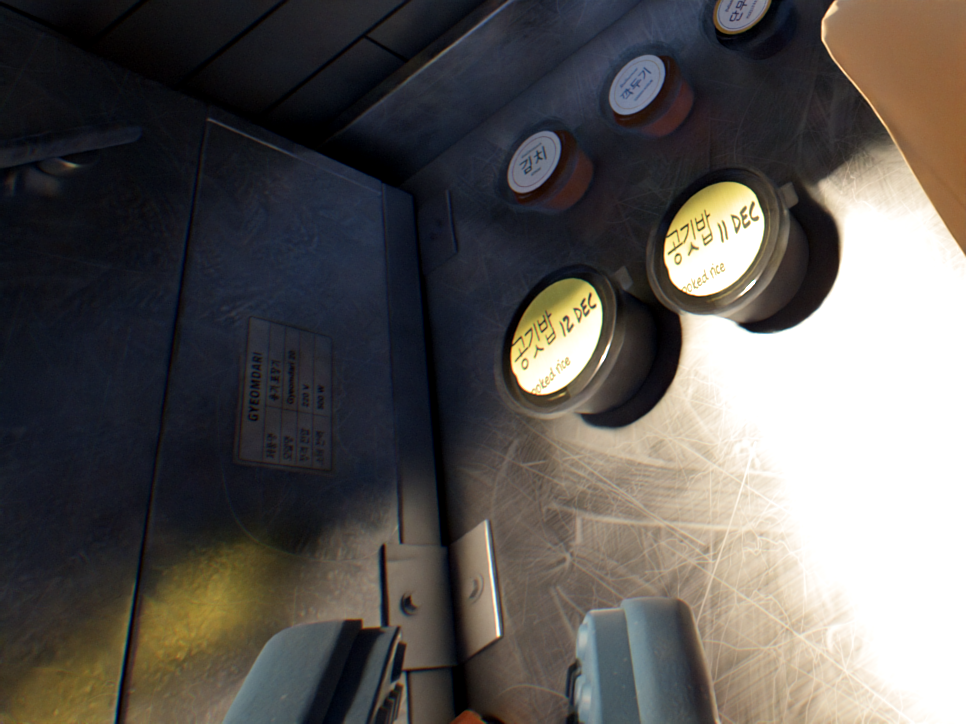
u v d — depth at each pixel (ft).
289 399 1.609
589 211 2.017
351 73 2.252
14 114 1.488
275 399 1.584
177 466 1.361
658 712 0.212
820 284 1.634
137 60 1.988
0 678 1.032
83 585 1.159
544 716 1.455
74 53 1.672
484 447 1.805
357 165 2.299
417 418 1.855
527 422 1.787
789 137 1.853
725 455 1.545
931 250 1.564
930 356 1.465
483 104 2.340
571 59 2.346
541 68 2.341
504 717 1.486
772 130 1.885
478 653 1.571
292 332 1.709
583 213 2.023
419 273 2.184
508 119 2.339
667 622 0.251
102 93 1.671
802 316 1.617
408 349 1.960
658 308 1.781
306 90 2.229
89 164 1.511
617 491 1.608
